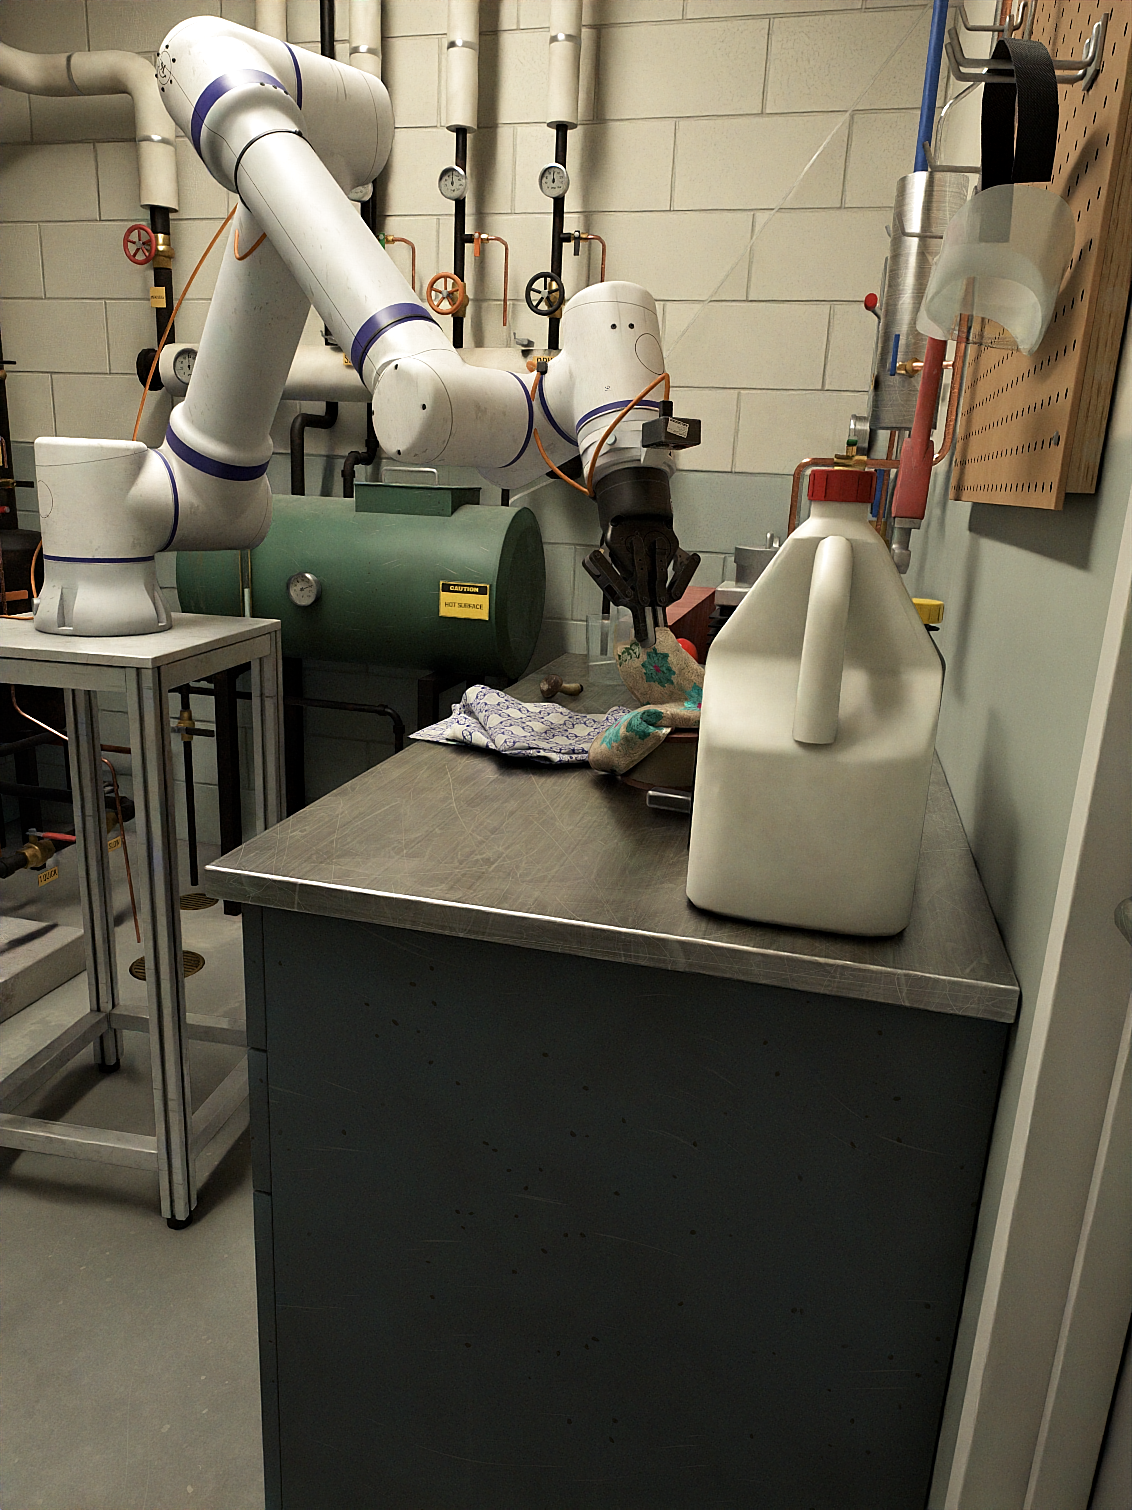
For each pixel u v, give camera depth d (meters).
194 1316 1.497
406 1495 0.885
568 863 0.801
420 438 1.013
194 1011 2.325
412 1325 0.837
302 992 0.785
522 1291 0.801
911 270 1.354
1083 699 0.568
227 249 1.434
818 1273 0.730
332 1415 0.884
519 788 0.986
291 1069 0.806
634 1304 0.777
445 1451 0.861
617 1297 0.779
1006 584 0.863
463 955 0.741
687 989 0.703
